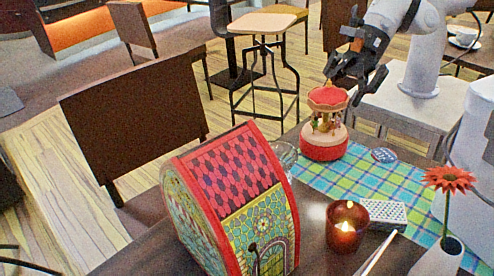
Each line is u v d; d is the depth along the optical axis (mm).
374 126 2099
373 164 679
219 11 1707
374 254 297
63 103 788
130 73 881
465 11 725
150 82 931
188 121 1068
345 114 914
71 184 1824
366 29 611
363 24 616
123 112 910
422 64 800
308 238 541
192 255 519
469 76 2663
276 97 2500
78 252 1435
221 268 400
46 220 1602
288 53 3222
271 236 401
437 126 737
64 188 1800
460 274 462
